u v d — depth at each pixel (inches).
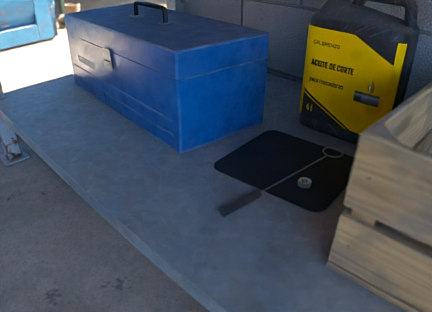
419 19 29.10
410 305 15.66
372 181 14.58
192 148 27.96
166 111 26.81
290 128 31.00
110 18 32.88
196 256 19.01
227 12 44.32
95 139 29.40
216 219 21.45
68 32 36.54
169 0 47.45
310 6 36.09
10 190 36.24
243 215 21.75
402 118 16.46
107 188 23.91
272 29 40.61
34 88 39.22
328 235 20.24
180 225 21.01
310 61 28.23
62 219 32.71
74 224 32.19
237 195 23.36
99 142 28.99
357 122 27.66
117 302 25.31
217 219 21.45
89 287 26.36
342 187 23.86
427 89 18.26
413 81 31.71
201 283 17.51
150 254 19.98
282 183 24.27
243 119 30.06
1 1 76.14
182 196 23.26
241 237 20.20
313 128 30.59
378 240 15.46
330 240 19.91
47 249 29.49
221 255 19.07
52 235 30.92
